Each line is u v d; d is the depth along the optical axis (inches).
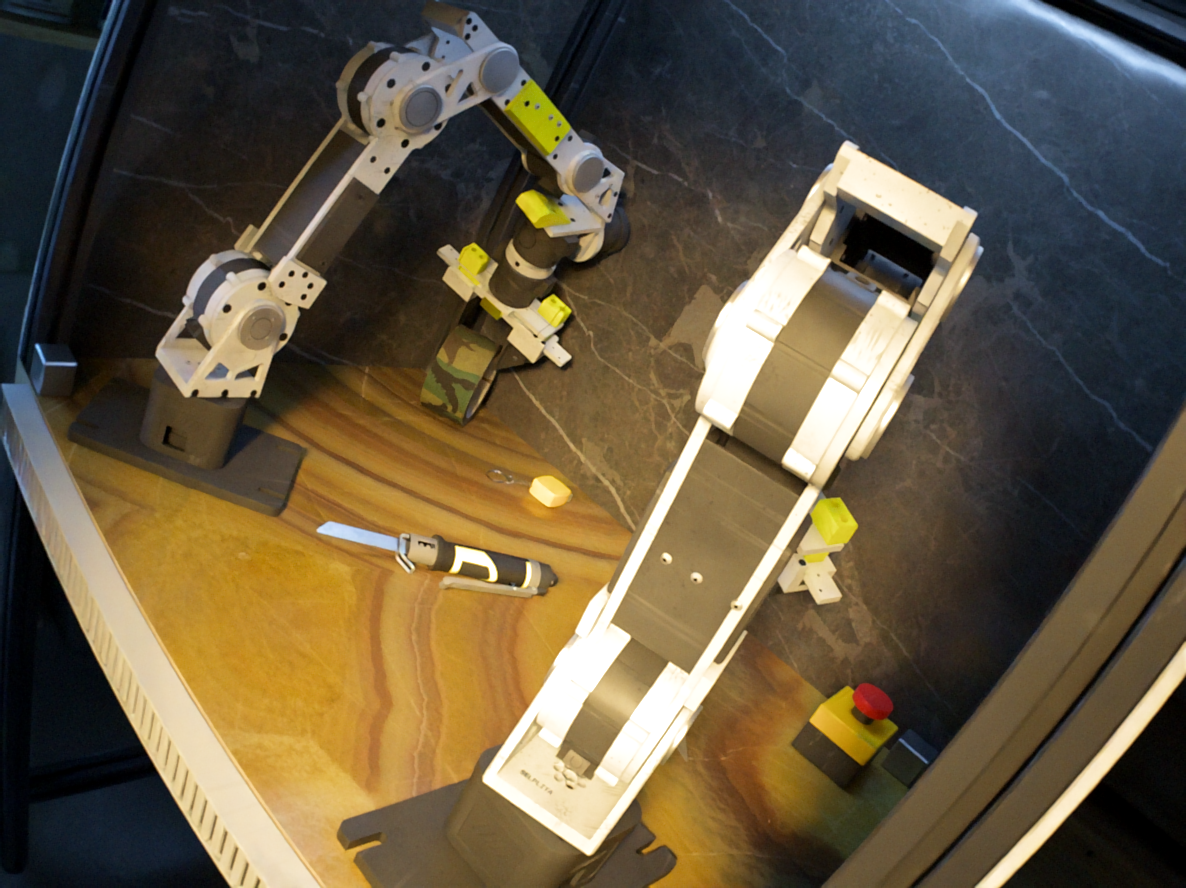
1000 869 9.33
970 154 31.12
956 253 13.59
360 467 35.39
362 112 27.30
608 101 41.37
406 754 22.92
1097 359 28.63
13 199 47.04
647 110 40.04
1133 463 27.90
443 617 29.23
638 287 40.71
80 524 24.32
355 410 39.61
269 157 33.58
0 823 40.29
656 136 39.80
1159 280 26.96
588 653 18.56
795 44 35.30
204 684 21.51
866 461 34.40
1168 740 39.74
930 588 32.85
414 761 22.82
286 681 23.17
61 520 23.98
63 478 25.66
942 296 14.29
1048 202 29.39
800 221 14.93
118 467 27.53
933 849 10.23
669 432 39.95
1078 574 8.93
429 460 38.67
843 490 35.03
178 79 28.59
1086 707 8.79
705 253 38.52
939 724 32.55
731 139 37.47
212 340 27.65
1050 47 28.63
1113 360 28.25
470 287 40.62
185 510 27.47
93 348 32.41
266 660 23.49
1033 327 30.09
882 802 30.30
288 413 36.48
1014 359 30.61
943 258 13.82
